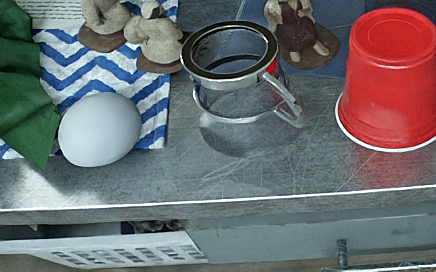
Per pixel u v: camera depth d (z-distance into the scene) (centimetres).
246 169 55.7
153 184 56.2
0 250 96.7
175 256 110.7
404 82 47.3
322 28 62.7
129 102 55.6
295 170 54.8
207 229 62.7
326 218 61.2
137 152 58.5
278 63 49.4
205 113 53.2
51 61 66.7
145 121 59.9
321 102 58.6
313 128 57.1
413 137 53.2
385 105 49.8
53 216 57.7
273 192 53.9
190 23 67.2
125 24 64.6
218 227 62.5
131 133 54.6
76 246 95.1
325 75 60.1
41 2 72.8
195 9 68.4
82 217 57.7
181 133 59.0
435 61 47.1
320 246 66.8
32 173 59.0
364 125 53.3
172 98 61.6
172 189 55.6
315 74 60.4
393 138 53.1
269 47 48.9
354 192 52.8
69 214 57.2
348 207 55.2
